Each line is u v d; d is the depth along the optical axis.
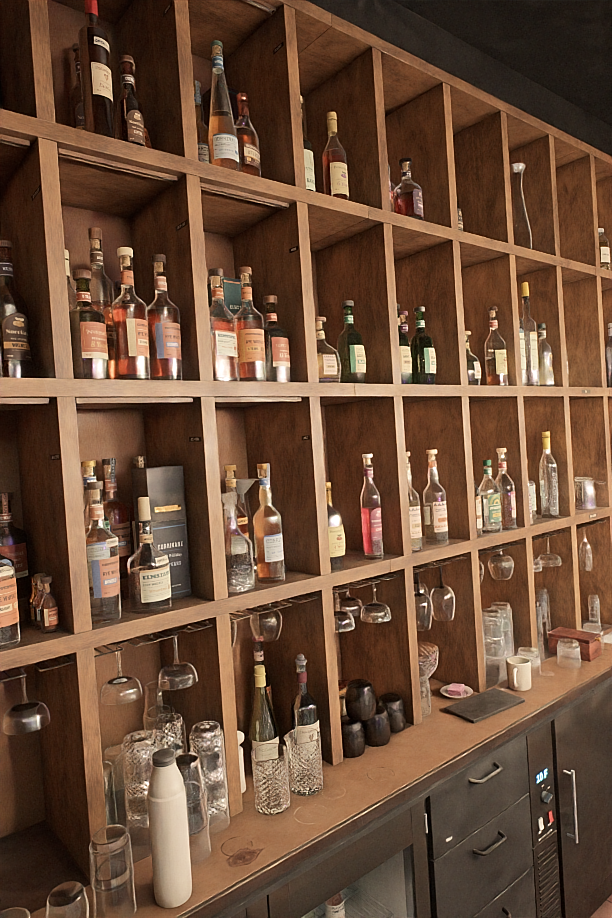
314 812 1.554
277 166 1.795
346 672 2.225
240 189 1.637
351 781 1.686
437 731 1.940
